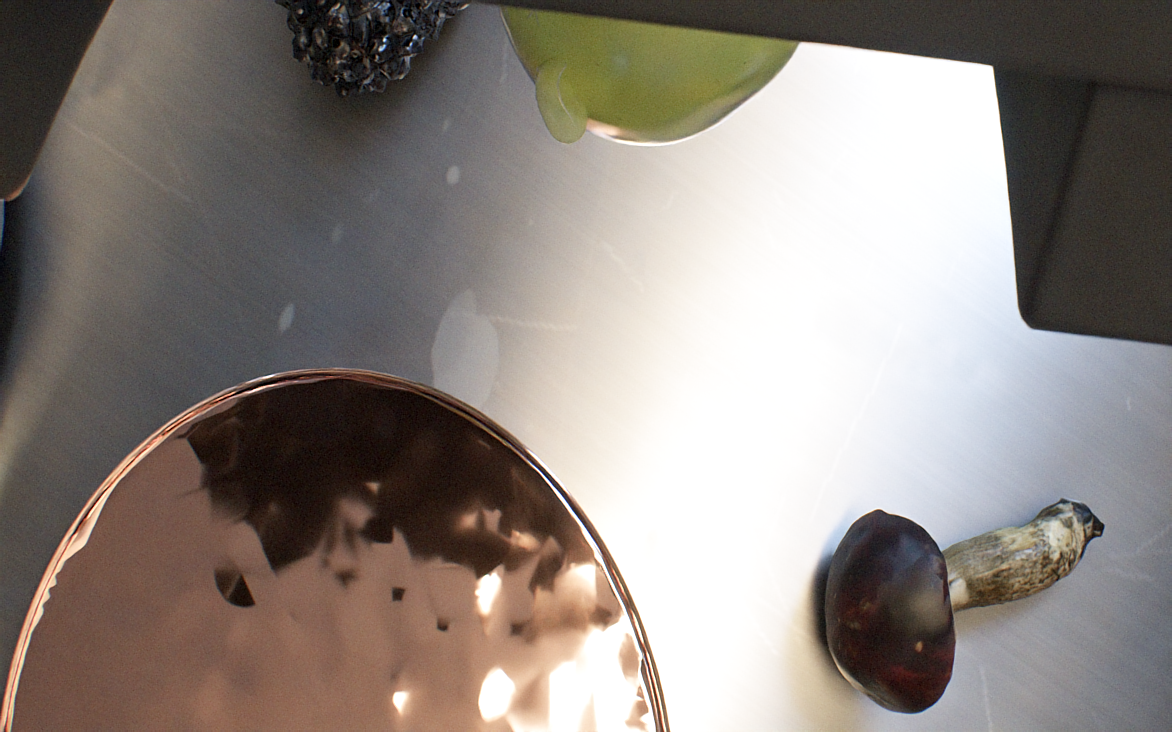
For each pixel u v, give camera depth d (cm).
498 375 41.1
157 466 21.0
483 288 41.3
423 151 41.5
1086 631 43.0
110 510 20.8
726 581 41.5
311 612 21.1
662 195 42.5
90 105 40.1
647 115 16.0
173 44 40.7
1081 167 6.5
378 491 21.5
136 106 40.3
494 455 21.9
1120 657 43.1
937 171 43.9
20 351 39.0
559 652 21.7
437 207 41.4
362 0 37.8
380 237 41.0
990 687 42.3
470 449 21.8
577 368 41.5
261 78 41.0
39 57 7.1
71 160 39.8
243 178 40.6
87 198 39.8
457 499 21.7
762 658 41.4
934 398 43.1
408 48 38.7
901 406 42.9
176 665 20.7
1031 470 43.3
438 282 41.1
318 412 21.5
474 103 41.9
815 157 43.3
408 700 21.2
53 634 20.5
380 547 21.4
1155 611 43.4
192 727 20.7
